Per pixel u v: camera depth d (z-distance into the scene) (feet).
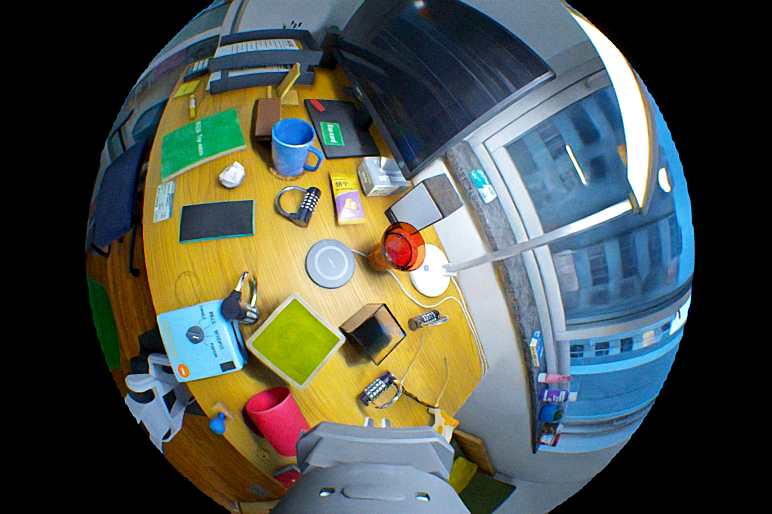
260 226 0.987
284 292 0.979
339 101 1.529
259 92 1.123
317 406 0.872
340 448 0.255
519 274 1.432
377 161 1.365
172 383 0.768
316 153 1.001
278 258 1.007
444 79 0.737
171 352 0.399
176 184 0.689
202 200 0.799
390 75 0.938
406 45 0.761
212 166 0.856
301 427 0.628
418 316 1.346
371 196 1.448
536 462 1.277
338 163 1.396
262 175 1.050
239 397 0.657
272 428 0.529
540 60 0.376
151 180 0.549
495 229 1.351
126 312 0.950
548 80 0.419
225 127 0.897
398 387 0.957
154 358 0.853
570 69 0.551
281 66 1.256
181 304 0.622
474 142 1.540
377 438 0.307
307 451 0.267
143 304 1.352
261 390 0.743
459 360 1.546
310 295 1.056
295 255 1.067
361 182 1.430
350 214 1.267
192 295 0.676
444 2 0.435
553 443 1.058
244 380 0.712
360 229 1.355
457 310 1.682
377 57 0.933
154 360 0.825
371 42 0.897
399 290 1.398
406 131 1.033
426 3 0.495
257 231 0.971
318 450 0.232
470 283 1.736
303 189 1.129
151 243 0.546
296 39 1.181
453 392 1.417
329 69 1.663
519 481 1.526
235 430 0.547
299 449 0.266
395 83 0.942
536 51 0.540
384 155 1.696
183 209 0.697
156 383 0.490
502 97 0.596
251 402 0.635
